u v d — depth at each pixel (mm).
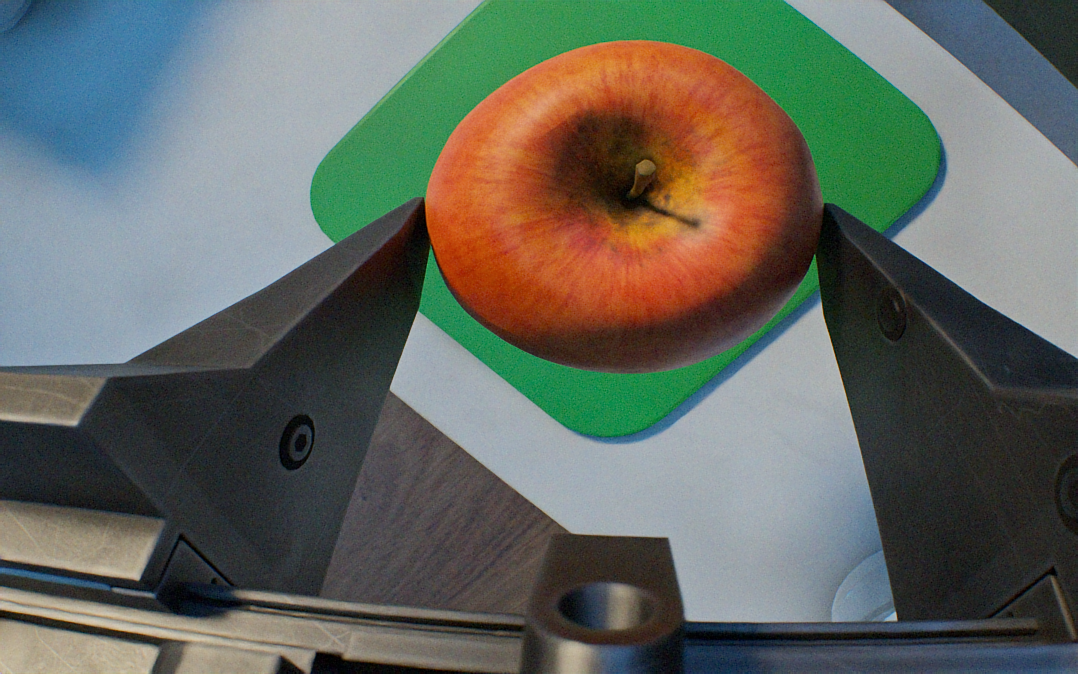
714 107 97
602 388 239
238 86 242
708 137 98
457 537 259
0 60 255
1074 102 445
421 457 255
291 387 88
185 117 247
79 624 67
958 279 217
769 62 212
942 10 449
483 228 102
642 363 112
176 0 240
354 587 270
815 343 228
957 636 62
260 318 89
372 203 239
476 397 249
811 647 62
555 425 247
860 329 103
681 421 240
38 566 63
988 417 72
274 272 252
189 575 70
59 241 265
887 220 215
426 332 248
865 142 211
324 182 240
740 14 210
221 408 75
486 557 259
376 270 106
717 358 231
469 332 242
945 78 206
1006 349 77
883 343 96
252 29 237
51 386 58
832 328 114
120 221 259
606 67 97
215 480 75
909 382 90
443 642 53
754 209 98
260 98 242
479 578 261
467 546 259
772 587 245
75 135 256
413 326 248
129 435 61
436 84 229
